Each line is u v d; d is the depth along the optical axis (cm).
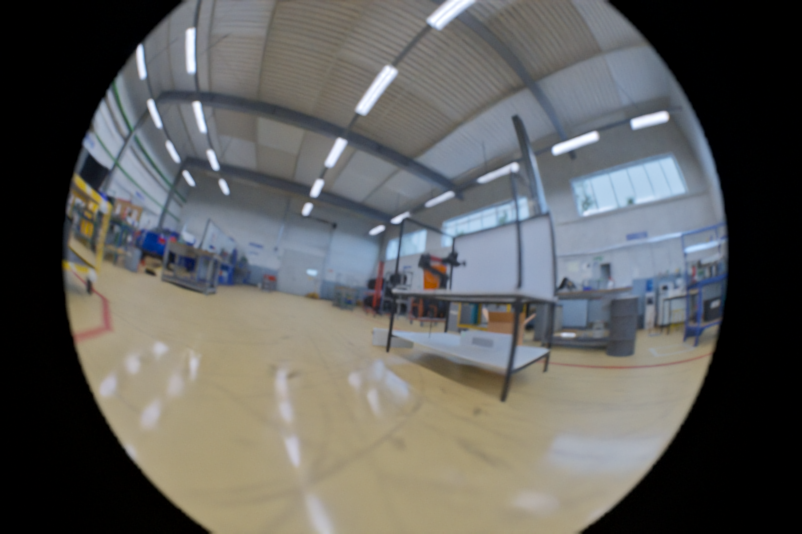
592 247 446.3
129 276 120.6
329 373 122.9
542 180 638.6
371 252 1644.0
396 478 36.6
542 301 128.2
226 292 423.2
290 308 461.3
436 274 165.0
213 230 503.4
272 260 1232.4
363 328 367.4
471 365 178.0
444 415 81.6
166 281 236.7
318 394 88.7
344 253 1521.9
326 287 1416.3
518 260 110.3
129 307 60.0
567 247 527.8
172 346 64.8
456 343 182.9
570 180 533.4
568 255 518.5
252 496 14.0
